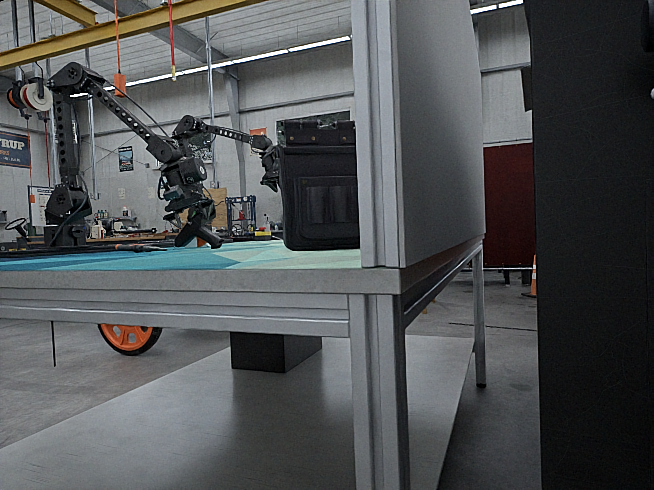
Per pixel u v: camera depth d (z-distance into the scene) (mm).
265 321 493
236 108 9536
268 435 1236
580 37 337
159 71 9860
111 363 2861
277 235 5850
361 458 456
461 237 962
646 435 329
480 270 2136
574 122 342
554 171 350
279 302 484
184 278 521
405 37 445
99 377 2577
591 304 342
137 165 10764
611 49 328
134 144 10774
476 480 1378
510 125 7687
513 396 2036
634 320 329
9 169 10081
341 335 458
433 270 617
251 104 9538
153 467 1089
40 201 8608
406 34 450
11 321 4584
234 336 1860
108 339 3080
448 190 758
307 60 9015
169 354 3023
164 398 1556
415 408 1380
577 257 345
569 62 341
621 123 327
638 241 326
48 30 7711
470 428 1733
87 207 1438
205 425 1319
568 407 354
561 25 343
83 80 1341
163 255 973
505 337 3104
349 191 881
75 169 1409
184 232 1332
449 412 1339
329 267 460
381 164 424
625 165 327
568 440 355
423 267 542
